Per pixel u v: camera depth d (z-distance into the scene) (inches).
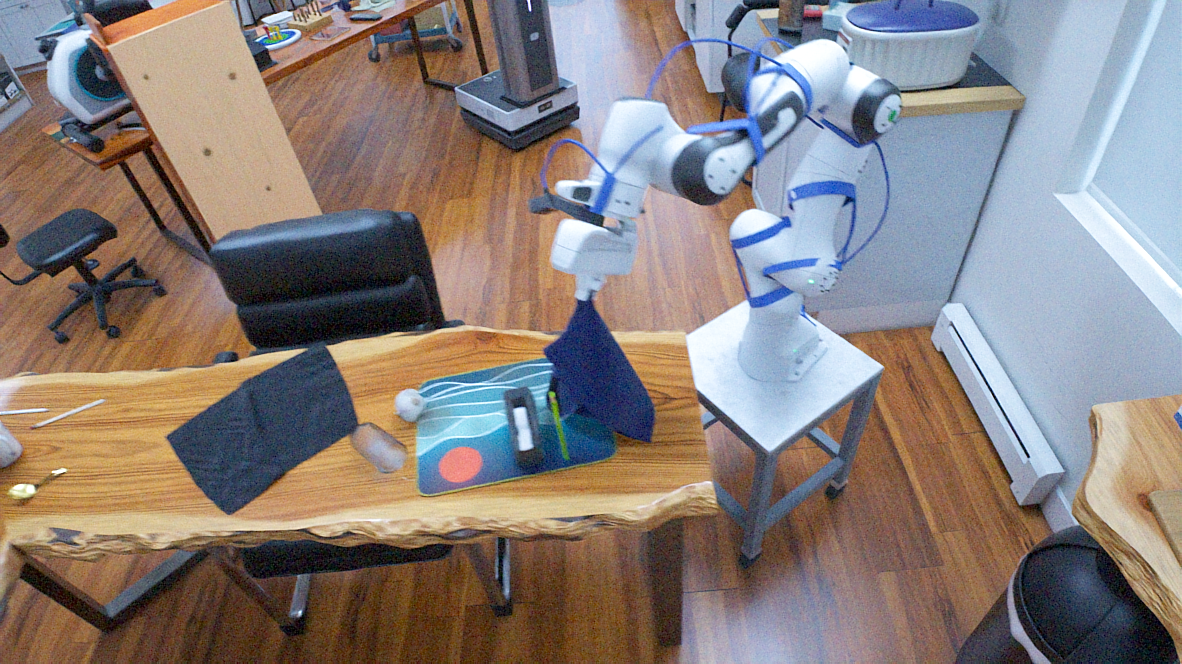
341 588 73.99
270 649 69.39
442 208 129.52
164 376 58.61
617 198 38.06
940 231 81.26
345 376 56.10
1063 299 65.34
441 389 53.65
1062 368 66.50
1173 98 51.22
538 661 66.08
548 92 138.12
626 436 48.50
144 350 108.47
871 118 42.79
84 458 52.35
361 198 135.98
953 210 78.98
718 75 142.28
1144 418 44.87
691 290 104.31
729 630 66.28
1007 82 70.18
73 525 47.49
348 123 163.74
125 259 130.34
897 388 86.04
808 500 75.90
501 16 123.73
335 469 49.07
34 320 118.89
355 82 183.41
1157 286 54.18
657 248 112.94
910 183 76.13
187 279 122.23
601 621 68.44
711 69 141.34
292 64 115.74
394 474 48.21
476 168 139.45
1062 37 60.27
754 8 120.47
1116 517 39.91
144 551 47.04
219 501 47.82
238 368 58.29
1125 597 40.55
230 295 61.20
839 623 65.41
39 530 47.45
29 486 50.54
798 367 60.37
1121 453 43.14
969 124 70.65
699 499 44.72
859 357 60.91
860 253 83.56
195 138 90.62
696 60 157.42
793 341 57.84
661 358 53.72
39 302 123.11
